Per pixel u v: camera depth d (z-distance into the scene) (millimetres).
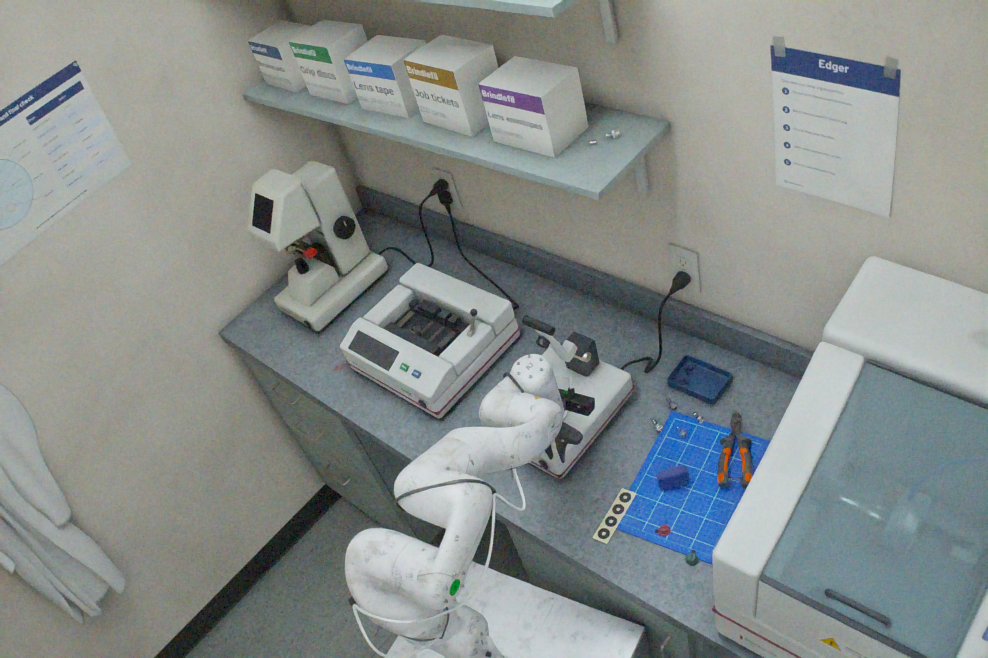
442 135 1620
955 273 1251
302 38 1798
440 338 1919
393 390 1894
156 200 1969
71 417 1968
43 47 1613
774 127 1320
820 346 1187
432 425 1829
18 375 1818
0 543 1795
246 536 2591
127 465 2149
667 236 1697
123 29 1743
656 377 1776
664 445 1641
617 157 1428
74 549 1959
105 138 1805
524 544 1716
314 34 1796
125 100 1812
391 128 1691
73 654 2178
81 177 1791
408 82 1670
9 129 1617
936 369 1072
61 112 1698
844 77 1162
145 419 2152
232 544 2554
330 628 2500
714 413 1670
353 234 2158
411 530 2440
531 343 1939
